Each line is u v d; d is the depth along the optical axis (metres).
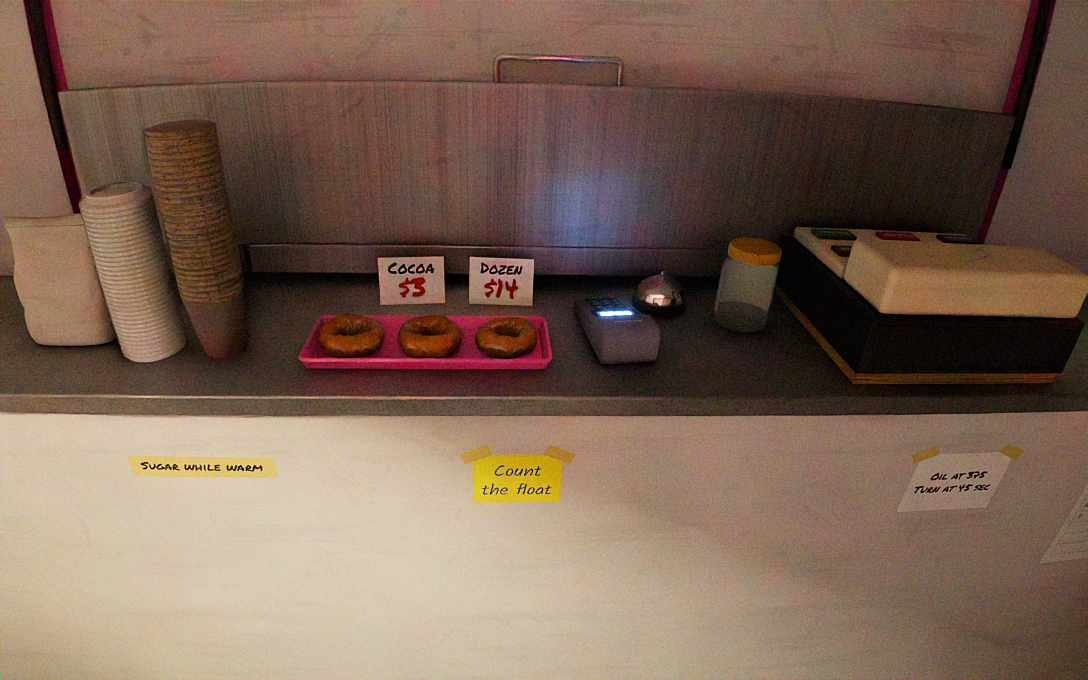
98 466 0.833
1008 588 1.052
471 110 0.935
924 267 0.759
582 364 0.860
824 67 0.976
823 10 0.932
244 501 0.872
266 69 0.950
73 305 0.829
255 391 0.783
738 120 0.955
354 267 1.054
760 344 0.921
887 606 1.052
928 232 1.018
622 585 0.987
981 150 0.984
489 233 1.033
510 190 0.998
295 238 1.024
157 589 0.962
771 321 0.986
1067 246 1.117
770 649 1.094
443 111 0.934
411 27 0.930
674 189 1.007
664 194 1.010
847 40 0.955
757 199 1.020
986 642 1.136
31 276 0.815
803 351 0.907
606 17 0.933
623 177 0.994
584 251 1.055
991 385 0.841
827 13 0.934
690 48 0.958
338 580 0.959
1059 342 0.807
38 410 0.772
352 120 0.935
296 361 0.846
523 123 0.947
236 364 0.836
